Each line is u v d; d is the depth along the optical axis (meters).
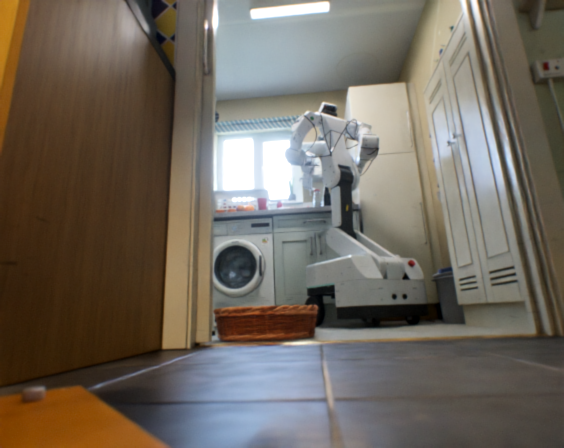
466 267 1.567
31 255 0.559
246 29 2.953
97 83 0.768
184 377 0.522
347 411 0.309
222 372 0.554
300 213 2.879
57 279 0.613
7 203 0.520
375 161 2.961
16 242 0.532
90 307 0.698
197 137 1.192
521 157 1.067
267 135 3.889
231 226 2.919
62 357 0.614
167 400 0.378
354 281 1.861
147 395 0.408
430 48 2.710
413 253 2.738
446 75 1.659
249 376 0.507
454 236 1.678
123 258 0.831
